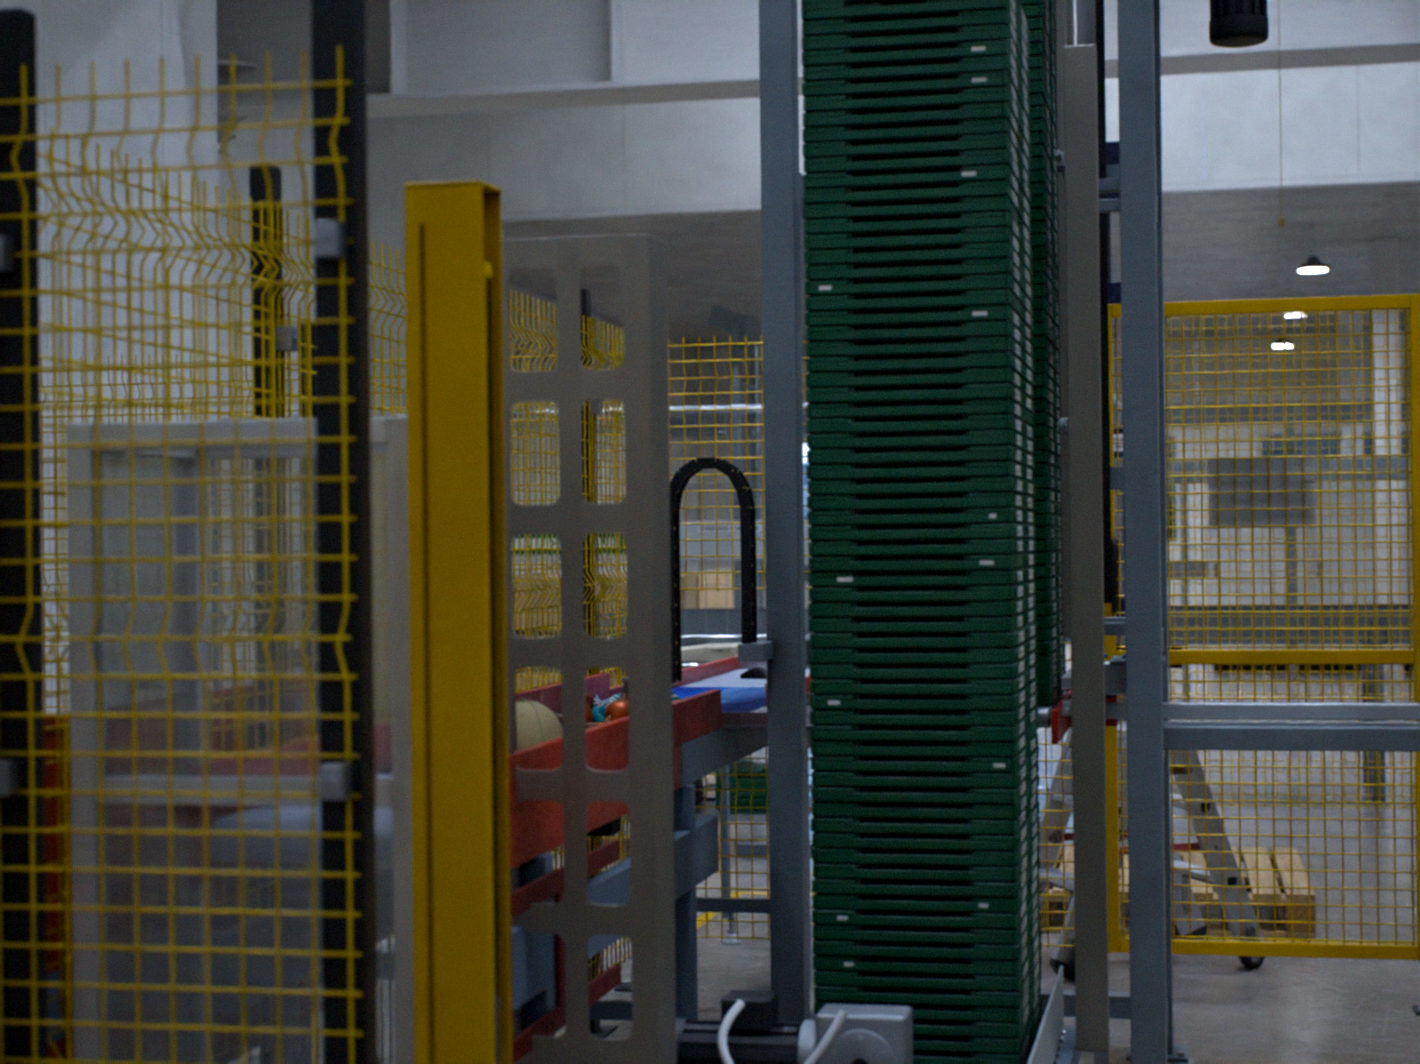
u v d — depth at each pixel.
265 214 4.237
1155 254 5.197
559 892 4.039
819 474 4.486
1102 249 6.040
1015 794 4.405
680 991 5.124
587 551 6.395
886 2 4.475
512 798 3.855
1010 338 4.410
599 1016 5.173
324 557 2.903
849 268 4.483
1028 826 4.677
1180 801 7.289
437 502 3.102
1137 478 5.204
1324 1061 5.984
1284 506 6.678
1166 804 6.035
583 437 6.398
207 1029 2.929
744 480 5.320
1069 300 5.018
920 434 4.499
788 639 5.372
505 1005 3.171
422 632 3.106
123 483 2.960
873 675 4.463
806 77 4.491
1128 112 5.209
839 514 4.479
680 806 5.124
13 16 2.998
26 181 3.002
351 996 2.890
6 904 3.000
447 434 3.099
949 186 4.477
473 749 3.091
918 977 4.502
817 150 4.487
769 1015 4.056
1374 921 8.133
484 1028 3.088
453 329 3.097
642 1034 3.829
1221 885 6.703
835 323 4.480
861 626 4.470
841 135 4.478
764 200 5.385
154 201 3.751
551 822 4.081
